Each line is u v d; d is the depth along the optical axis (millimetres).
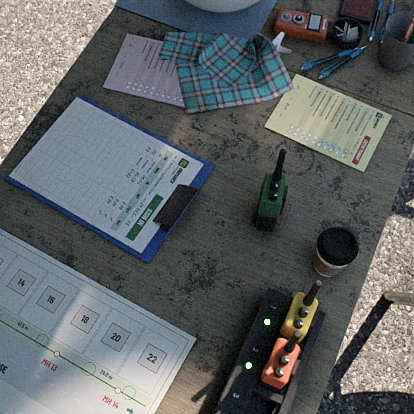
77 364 912
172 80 1158
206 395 896
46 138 1092
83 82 1157
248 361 866
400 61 1144
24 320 942
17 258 989
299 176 1067
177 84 1153
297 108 1130
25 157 1073
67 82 1157
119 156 1076
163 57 1182
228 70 1170
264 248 1004
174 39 1200
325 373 912
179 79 1157
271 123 1114
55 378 902
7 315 945
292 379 855
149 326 939
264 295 967
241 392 846
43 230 1015
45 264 985
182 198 1018
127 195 1040
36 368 909
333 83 1162
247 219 1028
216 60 1178
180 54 1184
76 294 962
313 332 886
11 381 900
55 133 1097
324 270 941
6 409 882
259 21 1230
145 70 1168
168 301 961
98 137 1094
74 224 1021
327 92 1148
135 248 996
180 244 1006
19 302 955
